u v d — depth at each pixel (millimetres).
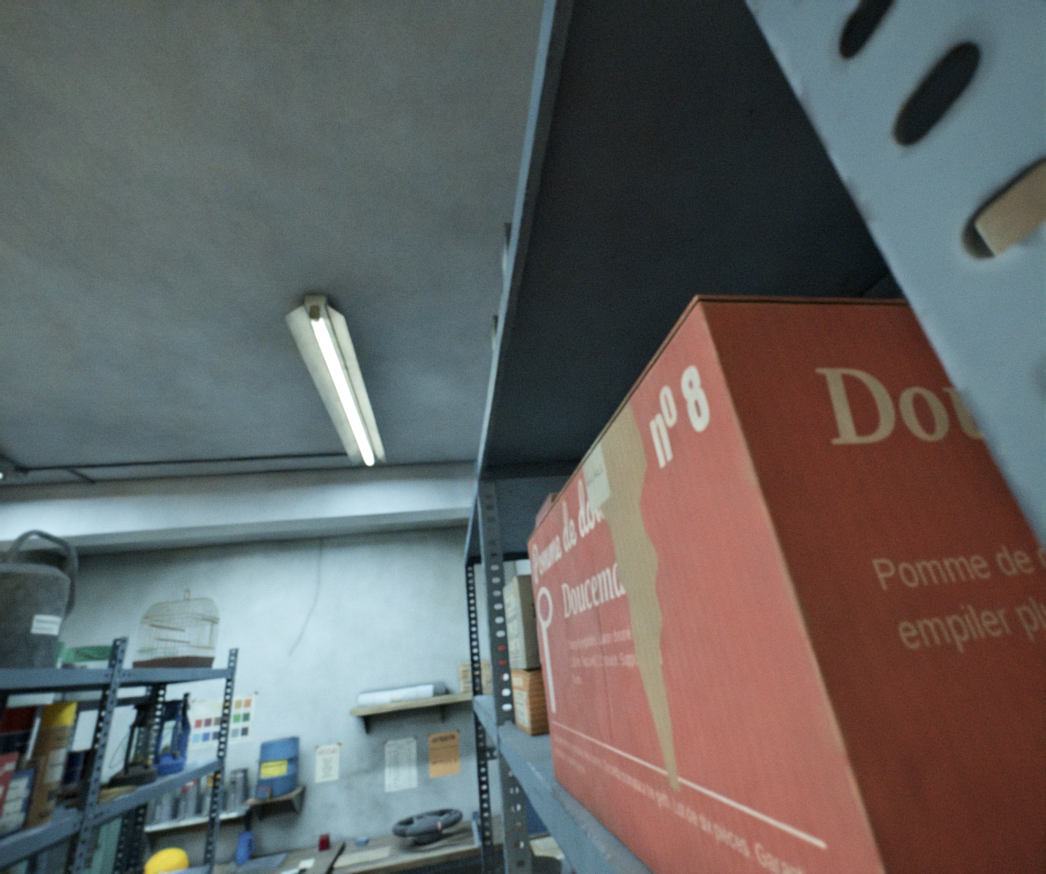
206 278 1408
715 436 179
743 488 164
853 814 125
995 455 72
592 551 322
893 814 123
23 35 862
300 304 1549
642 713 253
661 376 218
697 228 529
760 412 169
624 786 280
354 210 1262
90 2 833
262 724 3424
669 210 502
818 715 135
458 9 902
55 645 1210
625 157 442
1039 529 67
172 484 2593
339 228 1306
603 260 556
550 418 911
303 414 2176
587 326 665
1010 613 153
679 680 213
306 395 2037
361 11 888
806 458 164
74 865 1159
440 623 3866
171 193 1161
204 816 3063
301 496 2665
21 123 988
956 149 76
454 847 2897
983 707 138
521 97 1056
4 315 1446
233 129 1047
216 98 989
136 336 1594
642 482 242
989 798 128
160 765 1656
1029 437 68
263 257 1364
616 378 803
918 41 81
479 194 1262
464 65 987
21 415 1926
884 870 117
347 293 1529
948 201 77
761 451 162
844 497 160
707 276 601
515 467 1095
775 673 152
